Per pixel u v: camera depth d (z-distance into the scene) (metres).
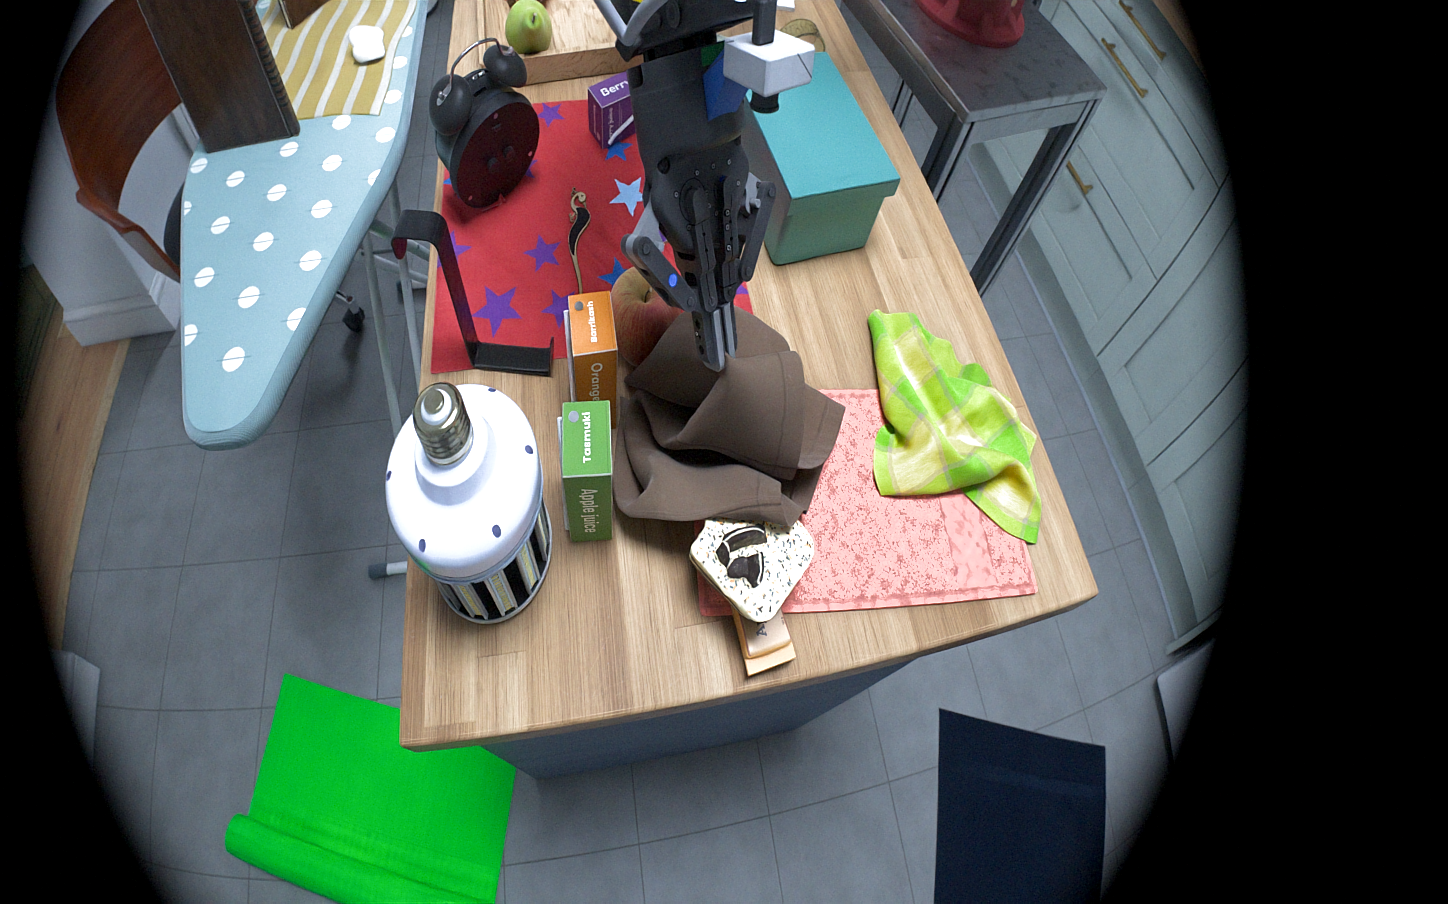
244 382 0.581
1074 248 1.607
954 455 0.487
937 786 1.183
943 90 0.767
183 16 0.612
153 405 1.554
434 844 1.113
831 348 0.586
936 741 1.227
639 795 1.176
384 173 0.735
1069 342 1.715
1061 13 1.543
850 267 0.638
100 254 1.434
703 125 0.331
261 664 1.256
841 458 0.525
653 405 0.511
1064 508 0.510
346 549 1.394
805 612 0.463
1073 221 1.601
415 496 0.354
